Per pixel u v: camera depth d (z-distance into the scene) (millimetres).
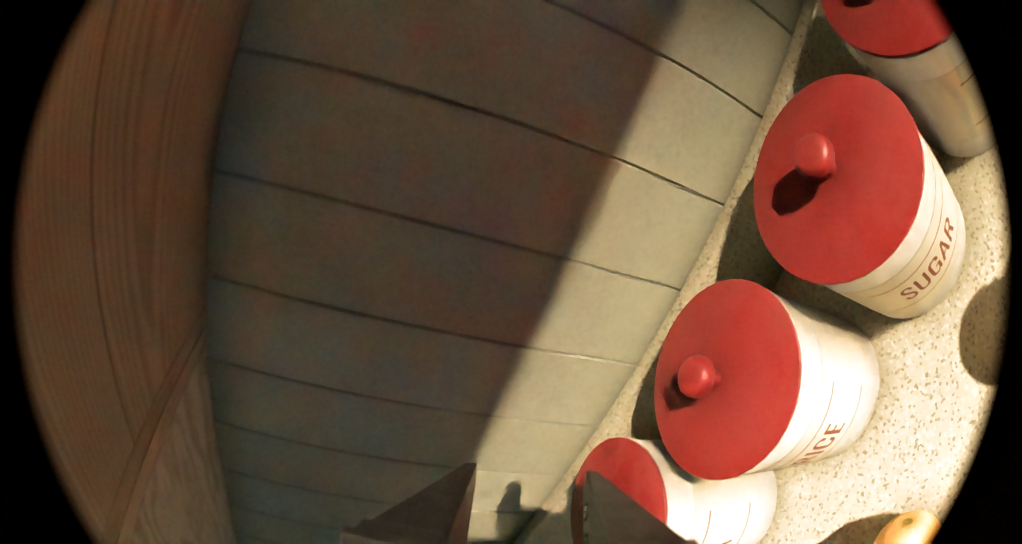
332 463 408
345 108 262
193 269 256
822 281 199
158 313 203
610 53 278
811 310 252
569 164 312
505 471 463
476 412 407
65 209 94
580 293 365
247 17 216
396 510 126
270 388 351
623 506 141
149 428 192
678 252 367
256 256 294
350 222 299
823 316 254
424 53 257
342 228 300
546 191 318
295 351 338
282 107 252
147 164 156
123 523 138
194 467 285
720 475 230
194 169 219
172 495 225
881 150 167
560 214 329
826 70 287
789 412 199
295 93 250
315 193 285
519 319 365
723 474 228
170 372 230
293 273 307
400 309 339
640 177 327
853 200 183
